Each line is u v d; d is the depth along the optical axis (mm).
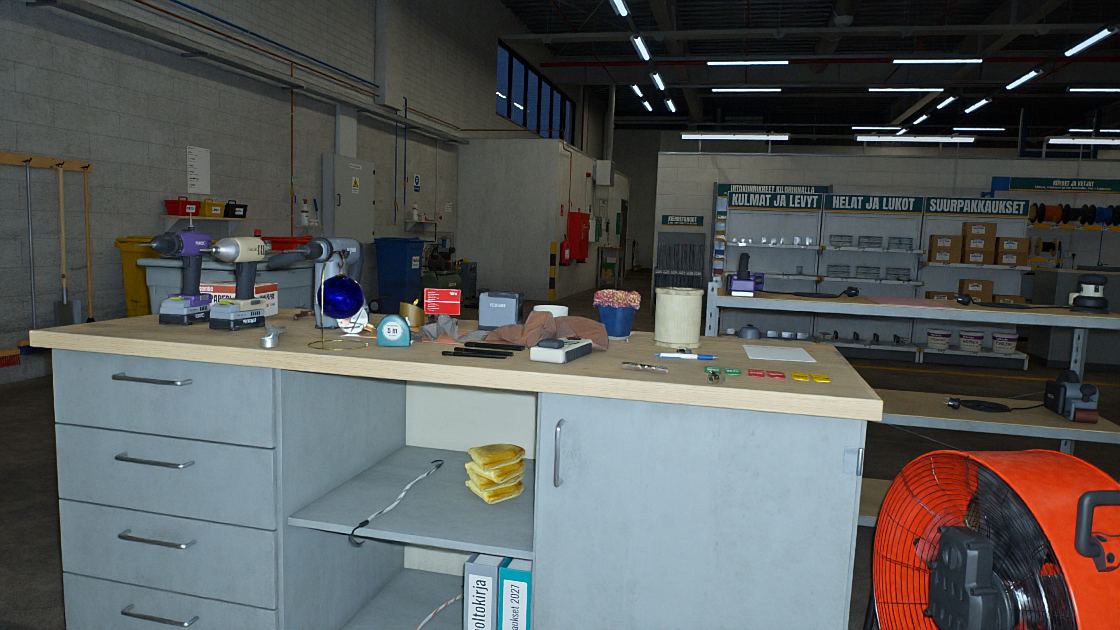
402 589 2167
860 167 10470
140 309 5849
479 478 1829
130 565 1740
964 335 7481
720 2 14276
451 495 1846
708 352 1746
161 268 2858
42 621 2122
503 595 1630
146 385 1674
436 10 11703
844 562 1351
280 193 8054
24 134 5112
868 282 7620
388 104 10007
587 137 23079
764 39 16765
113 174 5878
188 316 1866
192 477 1671
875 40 16358
